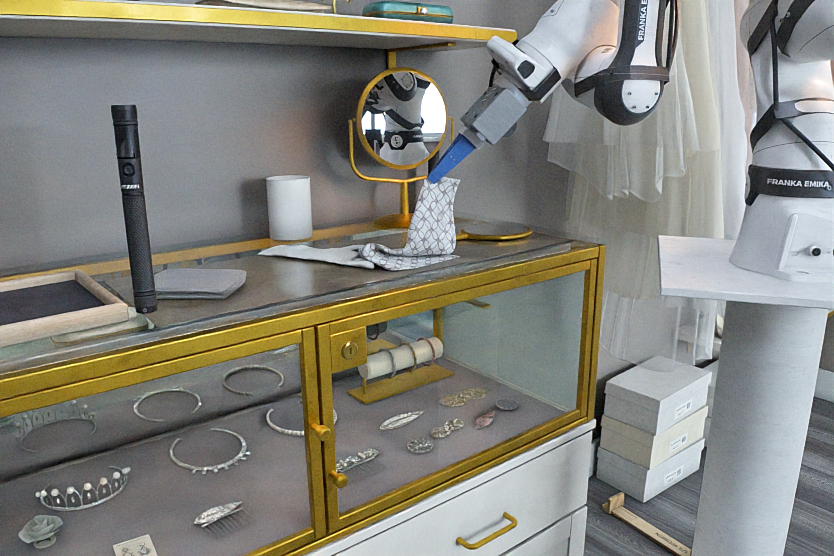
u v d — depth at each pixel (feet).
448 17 4.034
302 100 4.182
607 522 6.378
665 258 3.142
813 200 2.730
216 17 2.964
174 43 3.619
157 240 3.789
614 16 3.072
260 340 2.589
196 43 3.695
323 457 2.912
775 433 2.989
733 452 3.111
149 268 2.536
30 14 2.502
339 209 4.524
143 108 3.589
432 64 4.763
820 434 7.958
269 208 3.879
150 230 3.752
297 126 4.199
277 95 4.069
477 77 5.056
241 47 3.863
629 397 6.623
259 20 3.093
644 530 6.180
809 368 2.919
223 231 4.032
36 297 2.670
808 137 2.678
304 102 4.194
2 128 3.182
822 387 8.889
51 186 3.379
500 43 2.978
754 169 2.874
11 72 3.155
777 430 2.983
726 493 3.175
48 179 3.363
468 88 5.022
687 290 2.639
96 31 3.034
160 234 3.793
